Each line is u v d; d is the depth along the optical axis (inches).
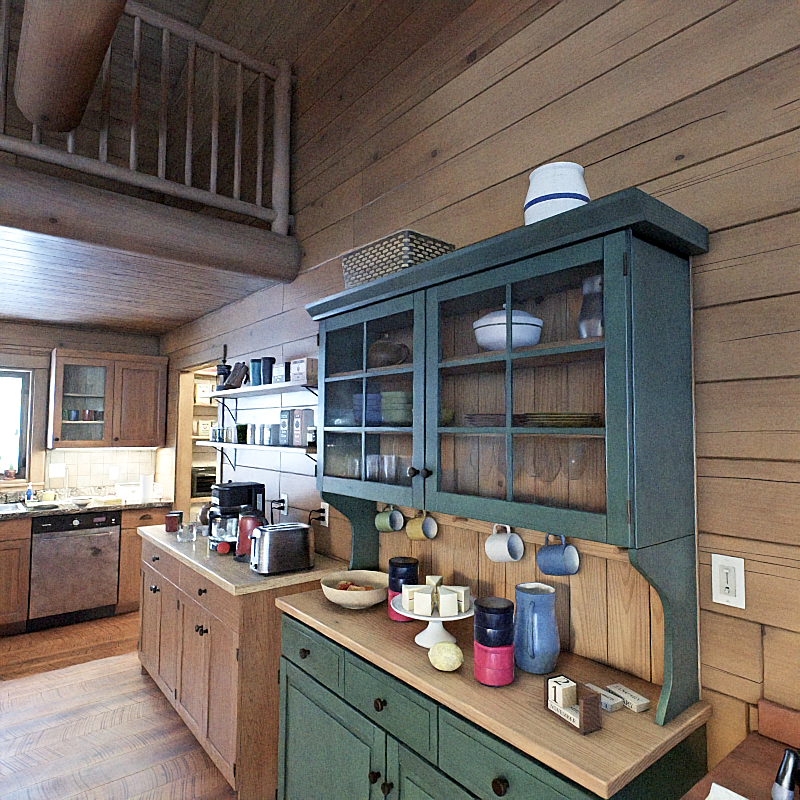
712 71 53.12
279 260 116.00
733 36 51.75
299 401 116.88
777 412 47.67
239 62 116.49
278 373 112.66
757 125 49.85
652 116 57.72
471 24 79.96
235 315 147.51
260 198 118.19
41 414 181.08
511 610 54.47
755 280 49.47
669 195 55.94
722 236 51.82
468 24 80.46
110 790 90.25
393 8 95.68
